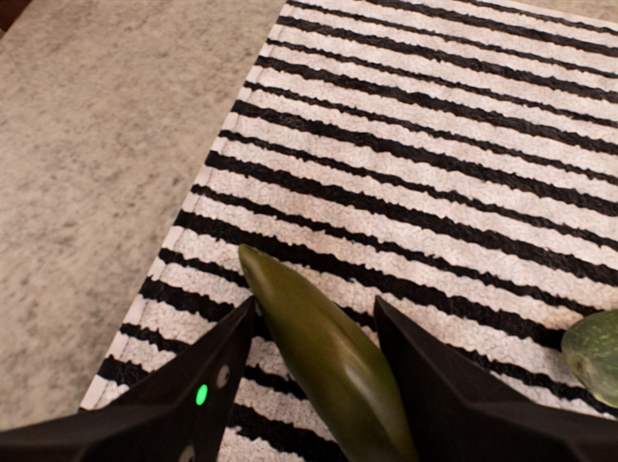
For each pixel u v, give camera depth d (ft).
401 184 0.481
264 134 0.518
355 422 0.281
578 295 0.420
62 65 0.597
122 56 0.601
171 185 0.505
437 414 0.224
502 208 0.464
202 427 0.226
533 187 0.474
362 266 0.440
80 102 0.566
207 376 0.230
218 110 0.553
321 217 0.466
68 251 0.471
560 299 0.419
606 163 0.485
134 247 0.471
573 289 0.423
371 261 0.442
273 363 0.400
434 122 0.518
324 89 0.546
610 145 0.496
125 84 0.578
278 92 0.546
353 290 0.429
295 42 0.585
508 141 0.503
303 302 0.336
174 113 0.553
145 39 0.615
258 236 0.458
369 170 0.491
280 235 0.458
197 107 0.556
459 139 0.506
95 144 0.535
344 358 0.301
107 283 0.453
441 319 0.412
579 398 0.378
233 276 0.439
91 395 0.392
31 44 0.617
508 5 0.605
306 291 0.346
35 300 0.447
